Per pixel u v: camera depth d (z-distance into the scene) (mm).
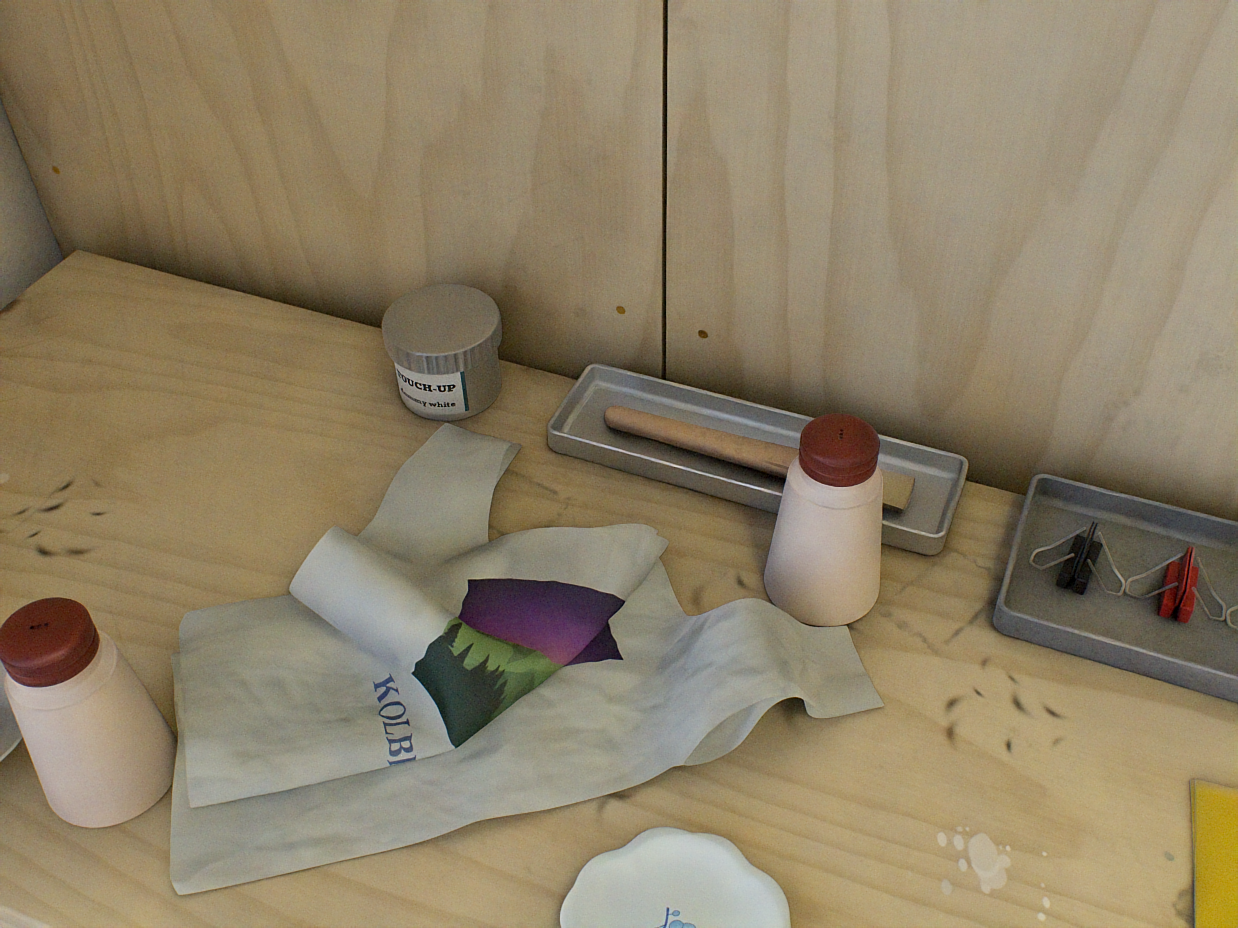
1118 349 690
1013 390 734
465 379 782
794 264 737
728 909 559
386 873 582
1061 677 654
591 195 762
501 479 765
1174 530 718
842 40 639
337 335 868
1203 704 640
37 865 589
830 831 593
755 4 644
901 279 715
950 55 622
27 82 890
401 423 802
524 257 814
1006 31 605
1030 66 611
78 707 555
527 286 830
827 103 664
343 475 770
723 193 724
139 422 808
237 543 731
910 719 637
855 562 652
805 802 604
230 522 743
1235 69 576
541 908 569
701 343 803
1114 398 711
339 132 808
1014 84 619
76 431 803
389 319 785
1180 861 580
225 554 725
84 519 747
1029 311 697
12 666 538
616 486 759
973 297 704
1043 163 639
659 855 575
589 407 805
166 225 931
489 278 838
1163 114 601
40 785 619
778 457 752
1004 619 664
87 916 571
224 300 899
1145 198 631
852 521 633
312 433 797
